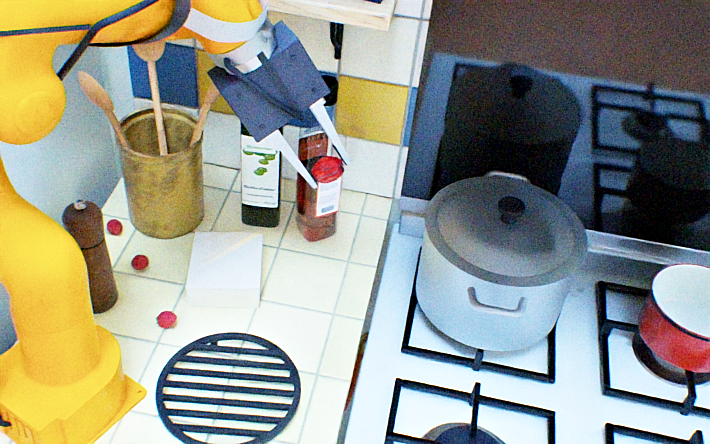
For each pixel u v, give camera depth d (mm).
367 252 1284
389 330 1229
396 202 1395
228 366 1106
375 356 1192
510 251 1093
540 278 1078
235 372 1078
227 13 868
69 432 962
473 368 1185
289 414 1038
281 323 1166
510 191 1184
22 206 888
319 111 1010
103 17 743
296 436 1038
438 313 1163
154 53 1201
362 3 1023
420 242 1372
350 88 1250
